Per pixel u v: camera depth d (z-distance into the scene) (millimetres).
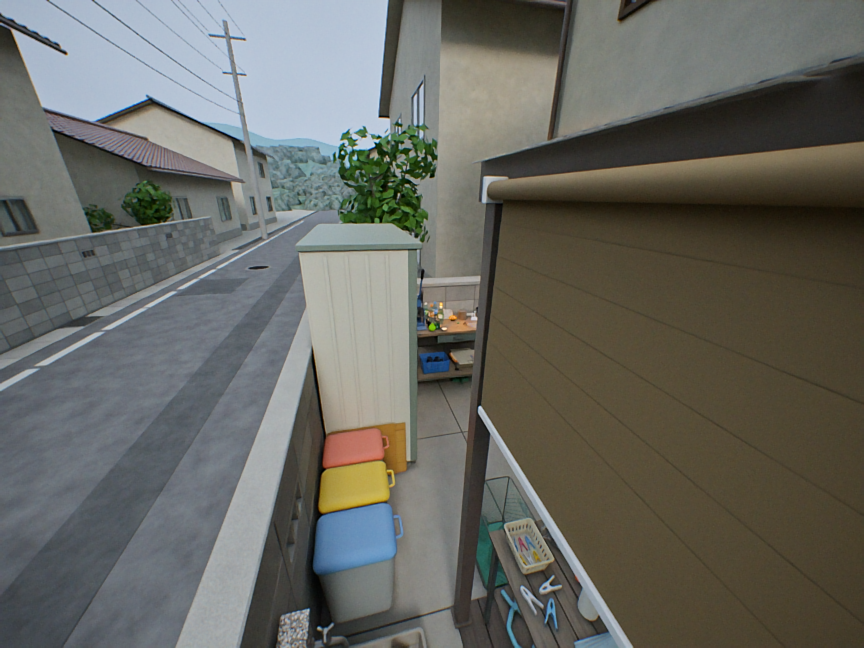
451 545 2154
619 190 390
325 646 1053
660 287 393
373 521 1710
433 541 2178
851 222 240
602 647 1113
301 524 1482
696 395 359
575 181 464
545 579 1346
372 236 2304
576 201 528
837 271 249
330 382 2276
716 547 349
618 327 460
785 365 283
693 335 359
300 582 1376
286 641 966
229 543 934
